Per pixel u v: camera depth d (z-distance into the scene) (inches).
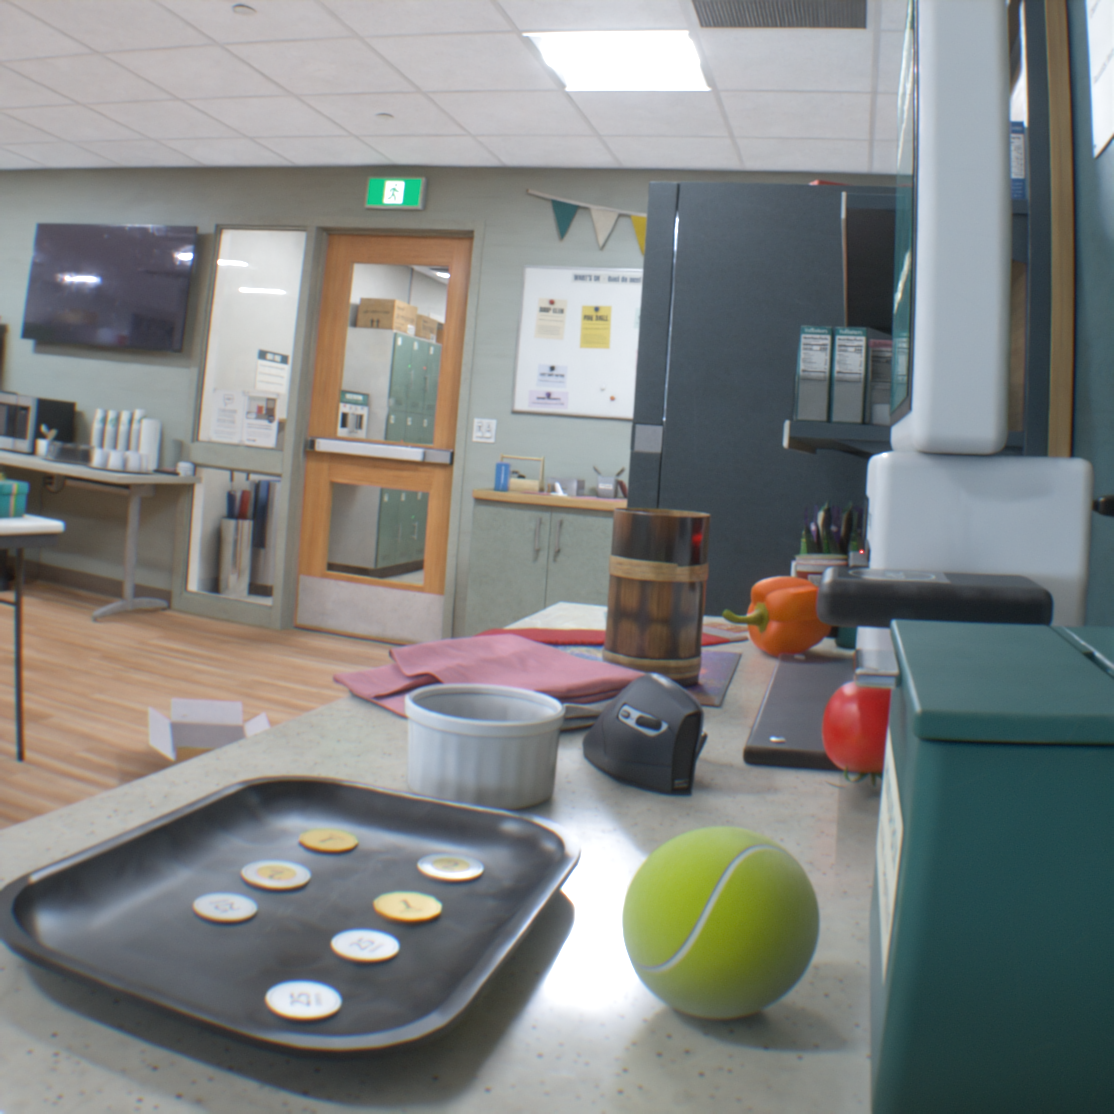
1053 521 24.54
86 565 217.90
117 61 160.45
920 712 9.91
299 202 222.43
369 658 190.33
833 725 22.06
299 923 13.22
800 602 38.60
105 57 158.44
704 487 106.37
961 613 20.40
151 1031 9.81
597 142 193.07
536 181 212.72
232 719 122.63
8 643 156.45
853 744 21.54
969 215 25.48
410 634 205.82
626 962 13.44
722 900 11.53
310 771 20.69
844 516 82.40
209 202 227.07
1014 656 12.89
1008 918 9.37
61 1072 8.50
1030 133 53.09
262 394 217.34
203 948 11.91
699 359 108.79
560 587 180.81
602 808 20.36
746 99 163.89
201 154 218.26
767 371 107.25
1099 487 44.09
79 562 218.39
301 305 217.53
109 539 217.80
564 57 152.23
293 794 17.86
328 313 221.51
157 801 17.40
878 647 24.83
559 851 16.32
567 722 26.17
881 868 13.01
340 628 208.79
